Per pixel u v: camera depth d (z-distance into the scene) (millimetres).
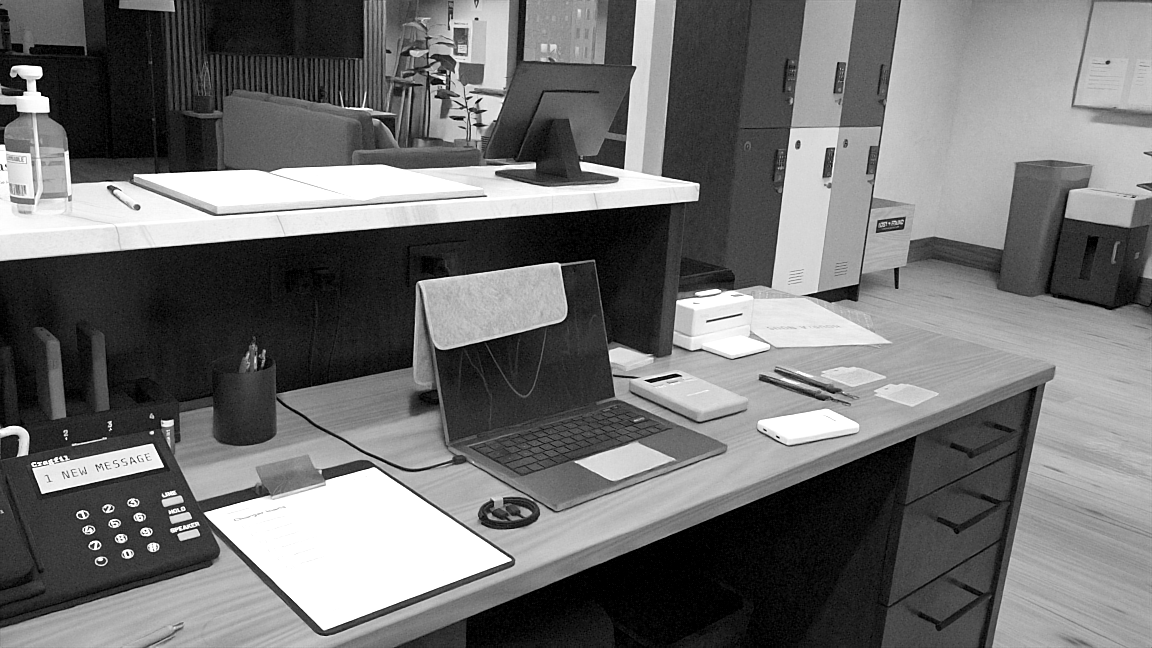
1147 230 5598
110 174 8148
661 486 1231
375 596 946
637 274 1750
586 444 1318
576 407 1441
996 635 2288
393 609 928
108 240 1061
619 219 1765
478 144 9813
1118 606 2446
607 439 1339
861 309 5224
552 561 1041
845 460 1404
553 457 1273
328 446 1289
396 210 1292
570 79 1554
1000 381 1729
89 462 1020
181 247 1358
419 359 1316
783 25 4396
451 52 10243
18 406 1151
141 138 9121
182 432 1304
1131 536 2824
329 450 1277
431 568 1001
